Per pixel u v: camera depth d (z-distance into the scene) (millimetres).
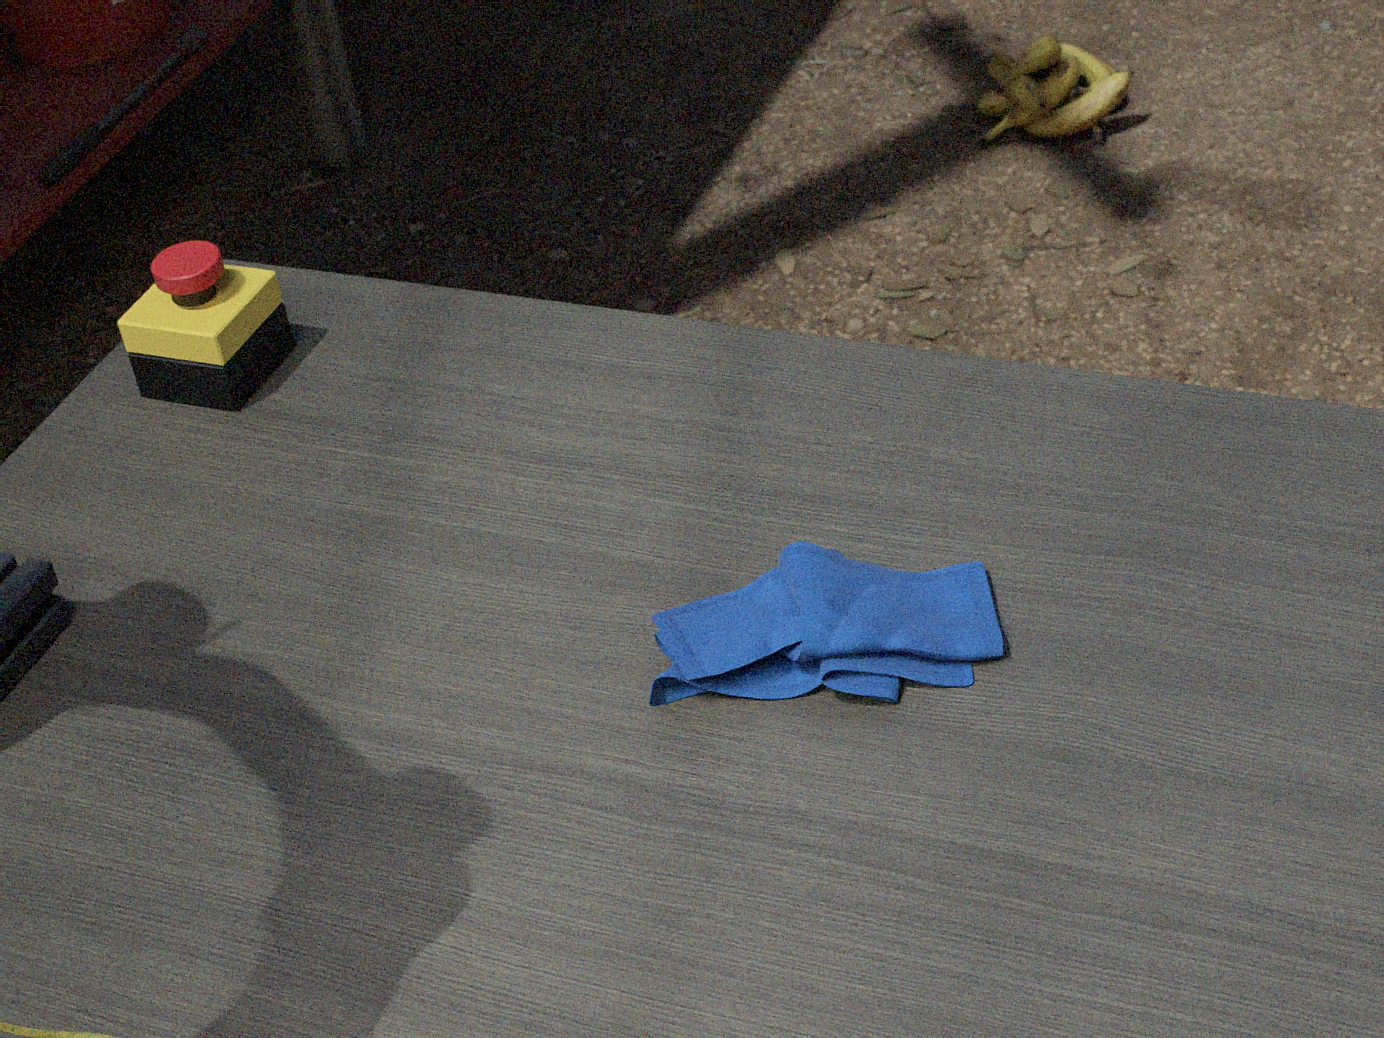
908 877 1088
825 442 1342
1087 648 1187
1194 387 1336
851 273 2946
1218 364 2715
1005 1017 1020
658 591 1263
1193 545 1235
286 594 1301
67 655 1285
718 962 1064
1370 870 1055
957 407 1350
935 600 1216
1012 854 1090
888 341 2831
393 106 3428
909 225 3016
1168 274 2862
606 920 1092
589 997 1058
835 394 1375
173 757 1213
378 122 3398
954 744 1148
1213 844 1079
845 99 3277
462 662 1240
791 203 3091
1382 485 1252
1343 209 2920
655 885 1104
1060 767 1128
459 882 1121
